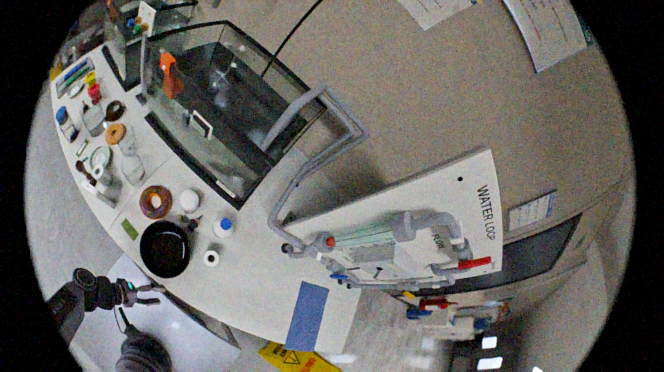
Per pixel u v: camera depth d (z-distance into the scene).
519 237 0.605
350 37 0.357
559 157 0.258
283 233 0.498
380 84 0.436
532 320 1.592
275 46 0.421
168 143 0.409
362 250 0.460
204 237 0.431
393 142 0.562
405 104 0.453
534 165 0.353
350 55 0.398
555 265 0.578
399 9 0.256
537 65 0.150
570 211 0.309
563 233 0.399
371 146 0.604
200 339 0.353
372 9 0.278
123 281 0.140
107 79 0.188
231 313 0.395
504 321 3.165
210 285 0.390
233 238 0.495
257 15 0.339
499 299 1.116
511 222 0.560
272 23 0.359
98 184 0.198
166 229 0.345
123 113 0.278
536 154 0.326
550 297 1.009
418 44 0.312
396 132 0.532
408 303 2.243
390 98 0.457
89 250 0.297
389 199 0.300
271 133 0.361
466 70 0.304
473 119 0.390
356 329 1.530
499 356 2.278
